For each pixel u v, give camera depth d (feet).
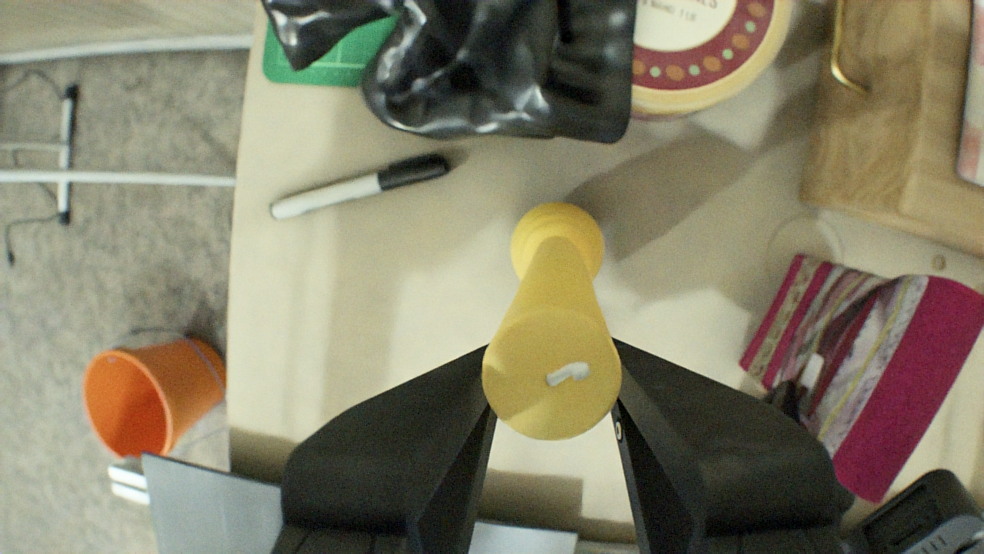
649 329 1.220
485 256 1.259
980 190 0.637
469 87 0.933
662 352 1.223
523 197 1.221
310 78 1.252
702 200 1.151
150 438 3.722
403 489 0.233
